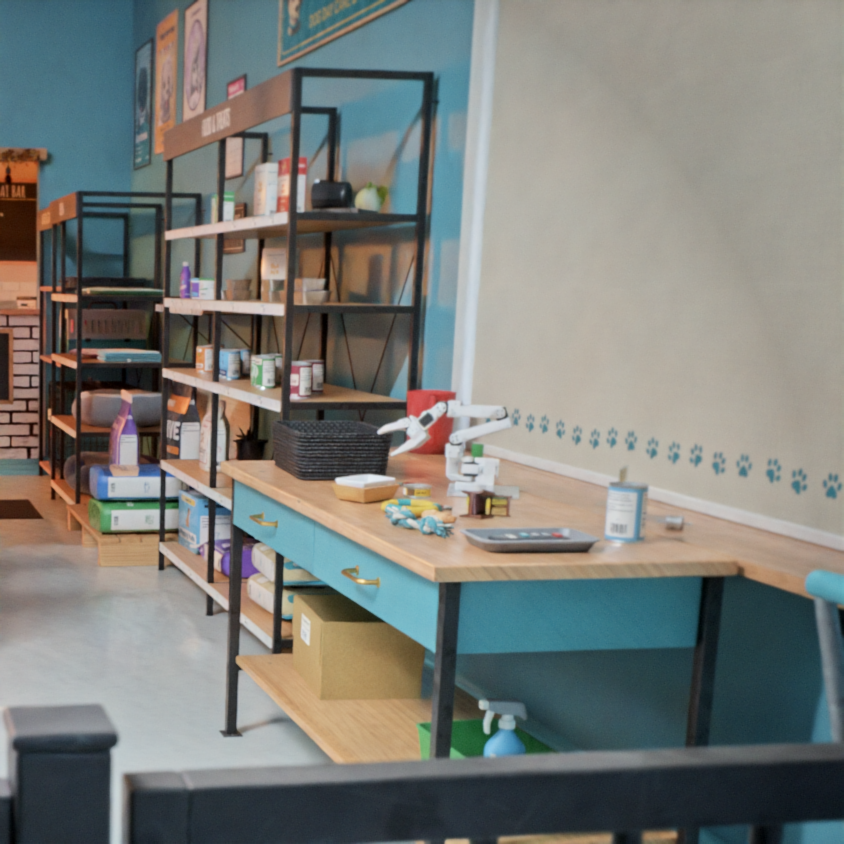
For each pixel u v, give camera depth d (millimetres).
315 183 4718
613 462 3623
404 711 3617
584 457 3767
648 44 3444
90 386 9120
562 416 3880
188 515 6387
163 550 6510
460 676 4437
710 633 2699
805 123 2881
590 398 3730
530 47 4039
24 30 9326
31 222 12259
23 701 4516
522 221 4098
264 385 5189
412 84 4737
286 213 4539
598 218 3680
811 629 2805
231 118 5122
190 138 5754
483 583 2628
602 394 3669
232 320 7074
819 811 657
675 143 3334
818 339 2848
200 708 4464
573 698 3749
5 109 9405
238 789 609
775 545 2836
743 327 3086
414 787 622
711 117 3194
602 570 2622
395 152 4897
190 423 7273
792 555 2730
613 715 3551
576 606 2667
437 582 2629
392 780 620
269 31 6345
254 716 4387
